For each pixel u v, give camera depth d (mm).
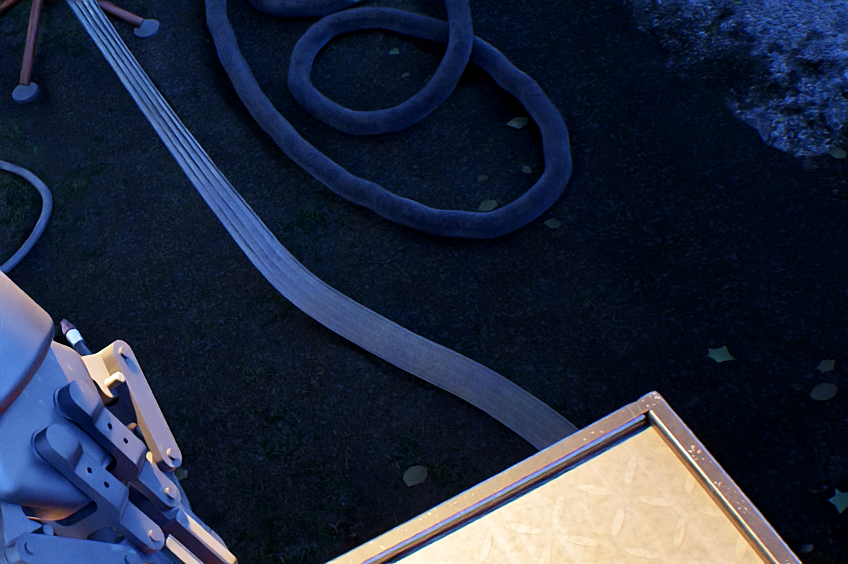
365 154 2577
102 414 496
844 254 2037
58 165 2892
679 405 1988
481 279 2285
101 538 499
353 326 2292
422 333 2259
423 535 956
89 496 477
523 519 944
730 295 2074
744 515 868
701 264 2132
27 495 462
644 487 923
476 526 955
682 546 885
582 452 950
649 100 2394
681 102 2362
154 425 520
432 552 955
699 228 2177
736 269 2099
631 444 948
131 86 2408
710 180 2230
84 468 476
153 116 2399
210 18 2958
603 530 915
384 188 2450
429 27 2680
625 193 2282
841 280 2010
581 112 2439
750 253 2108
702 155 2270
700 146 2284
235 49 2861
